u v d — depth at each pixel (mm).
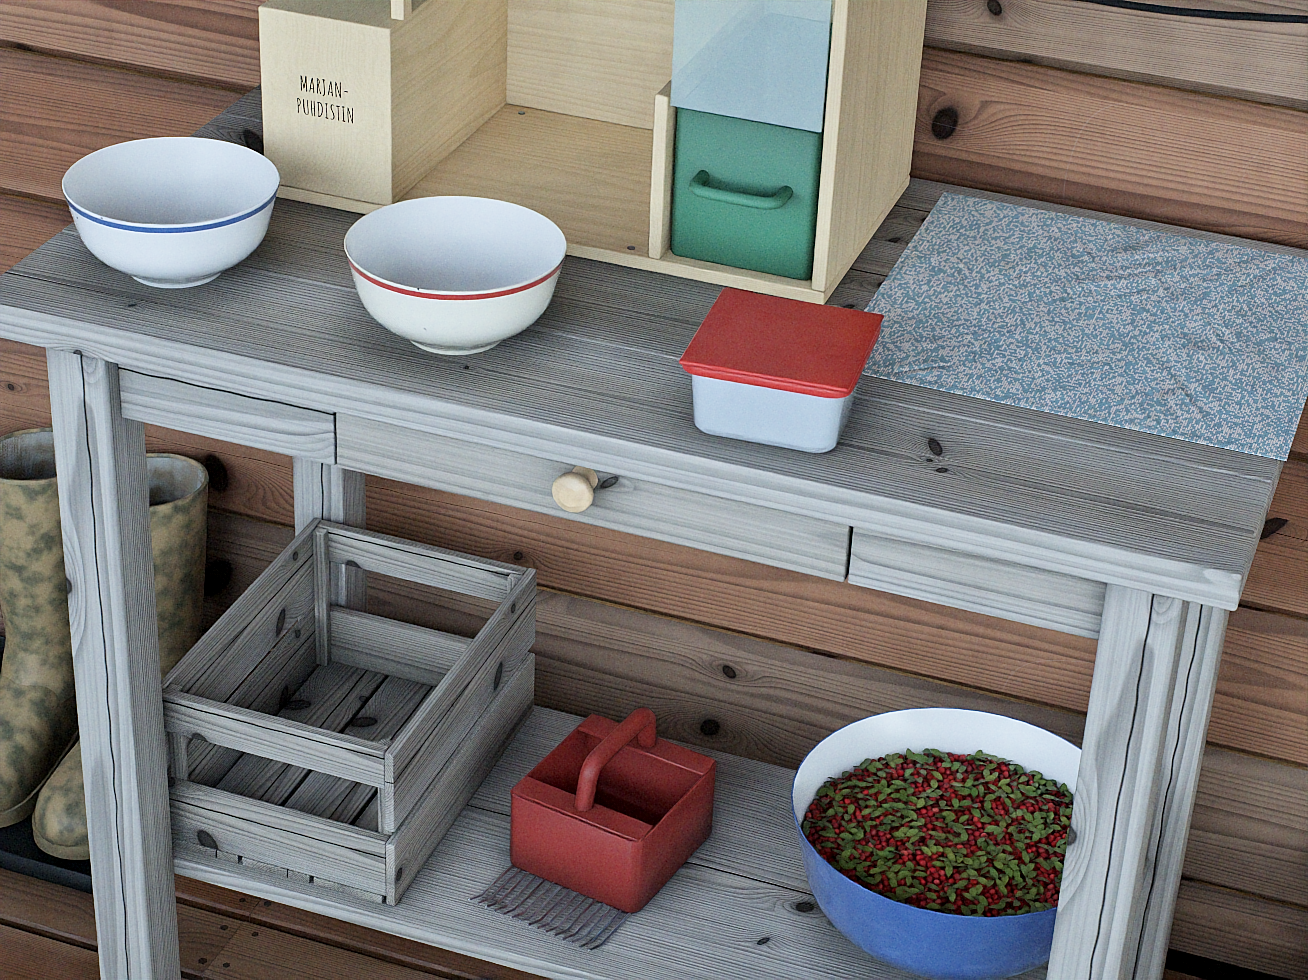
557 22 2357
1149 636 1886
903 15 2165
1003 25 2274
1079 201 2327
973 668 2601
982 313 2115
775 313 1959
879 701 2659
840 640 2640
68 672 2832
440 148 2287
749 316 1953
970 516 1845
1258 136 2242
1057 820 2367
